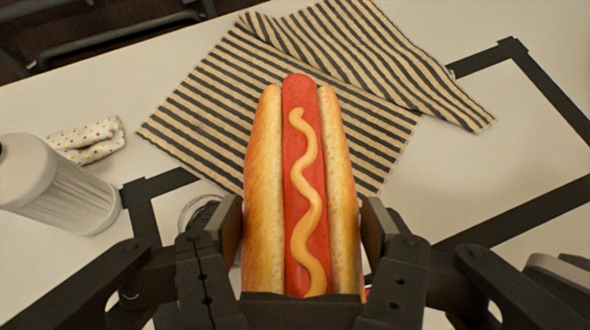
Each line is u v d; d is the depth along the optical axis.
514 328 0.078
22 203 0.279
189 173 0.429
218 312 0.068
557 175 0.416
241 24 0.522
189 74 0.493
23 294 0.373
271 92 0.170
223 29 0.530
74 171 0.325
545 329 0.070
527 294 0.081
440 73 0.475
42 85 0.493
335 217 0.144
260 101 0.173
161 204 0.413
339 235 0.140
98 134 0.421
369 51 0.494
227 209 0.131
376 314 0.068
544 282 0.099
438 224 0.395
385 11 0.538
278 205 0.142
